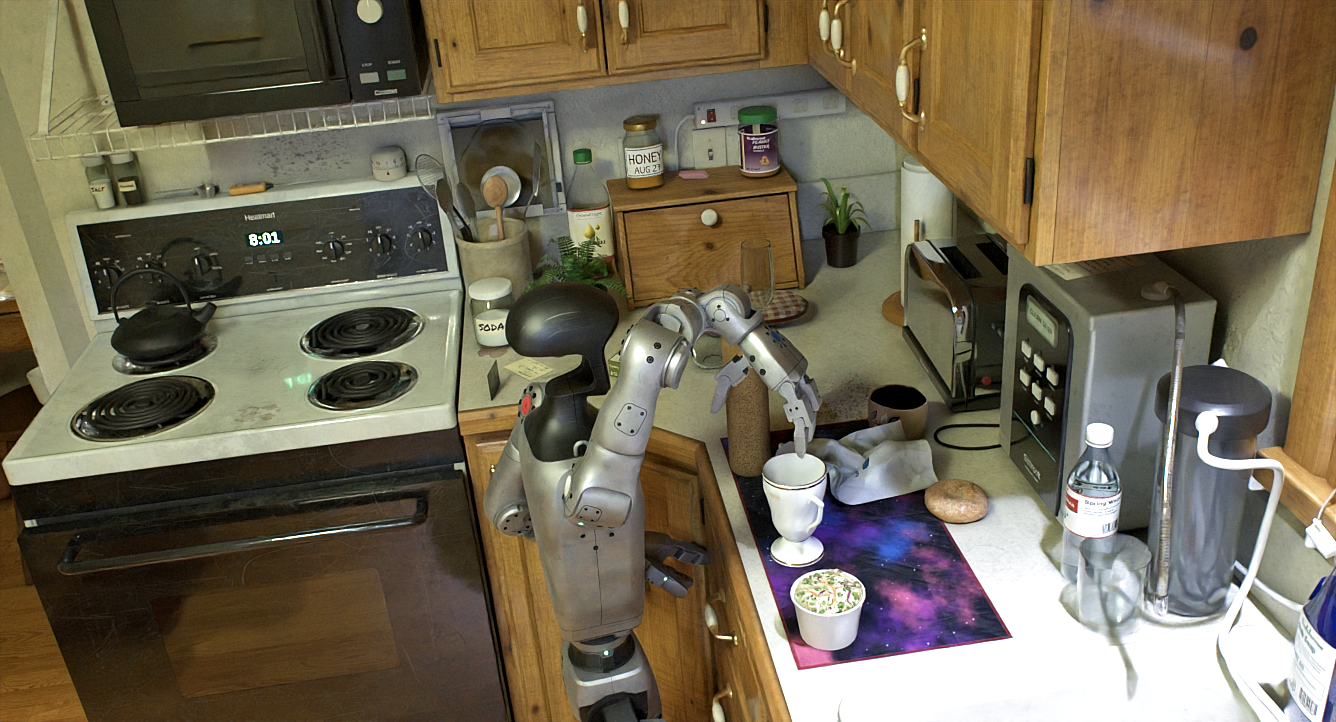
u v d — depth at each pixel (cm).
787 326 224.3
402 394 209.8
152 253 240.2
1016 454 170.8
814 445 172.4
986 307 181.7
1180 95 119.0
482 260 229.8
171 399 212.8
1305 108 121.4
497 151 243.9
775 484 151.4
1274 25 117.1
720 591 175.0
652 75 214.2
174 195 243.2
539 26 206.7
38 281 247.3
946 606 147.3
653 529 204.0
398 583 213.8
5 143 234.5
